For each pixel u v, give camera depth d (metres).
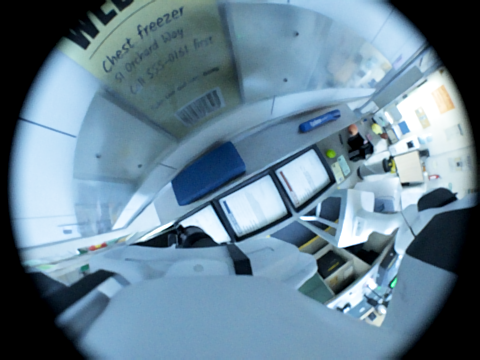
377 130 0.338
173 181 0.136
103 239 0.137
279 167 0.476
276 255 0.069
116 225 0.134
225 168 0.127
